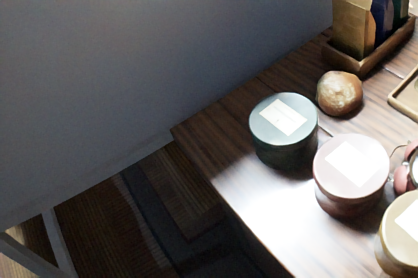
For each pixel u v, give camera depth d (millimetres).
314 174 481
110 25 686
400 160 545
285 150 545
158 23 754
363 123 635
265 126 578
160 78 807
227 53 908
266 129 572
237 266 1147
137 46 741
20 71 594
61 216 1391
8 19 552
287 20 1005
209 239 1270
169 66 811
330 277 396
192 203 1433
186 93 871
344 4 720
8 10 547
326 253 432
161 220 1371
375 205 477
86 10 644
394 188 479
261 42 971
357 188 444
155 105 825
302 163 580
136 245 1259
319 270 410
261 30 954
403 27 790
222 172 598
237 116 712
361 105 675
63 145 701
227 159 622
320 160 500
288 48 1053
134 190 1525
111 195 1500
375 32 774
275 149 548
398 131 599
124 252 1228
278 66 823
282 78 786
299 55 843
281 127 570
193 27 814
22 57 589
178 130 701
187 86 865
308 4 1038
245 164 606
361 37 718
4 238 690
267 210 518
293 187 548
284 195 537
